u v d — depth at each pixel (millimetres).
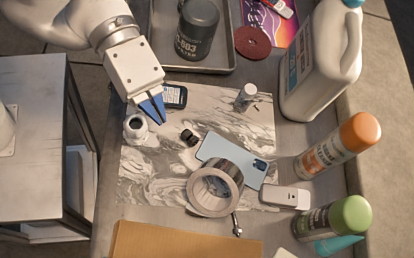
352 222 477
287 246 650
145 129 624
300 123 781
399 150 744
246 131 738
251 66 818
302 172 697
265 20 895
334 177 741
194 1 679
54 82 731
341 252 668
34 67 735
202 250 584
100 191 616
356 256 657
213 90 763
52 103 709
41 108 698
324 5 617
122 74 422
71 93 885
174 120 711
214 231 633
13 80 709
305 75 641
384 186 691
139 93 443
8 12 360
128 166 648
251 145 726
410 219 672
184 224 626
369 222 484
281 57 853
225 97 763
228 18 826
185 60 778
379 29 918
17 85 707
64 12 443
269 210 674
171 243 577
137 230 574
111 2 423
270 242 647
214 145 698
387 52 882
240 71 804
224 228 640
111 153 652
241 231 628
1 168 625
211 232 631
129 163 651
